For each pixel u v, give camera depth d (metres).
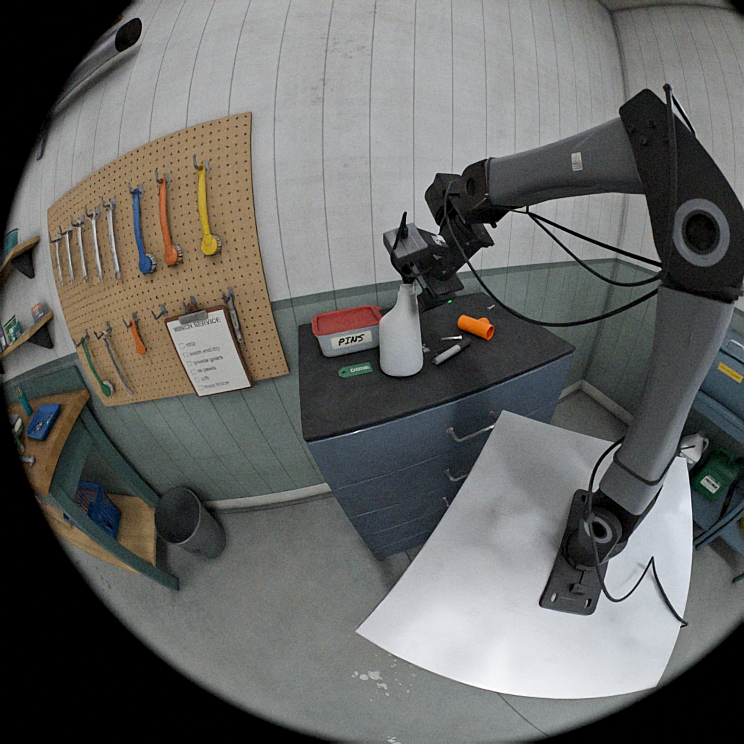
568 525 0.253
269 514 0.934
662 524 0.209
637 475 0.144
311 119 0.536
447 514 0.298
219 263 0.564
